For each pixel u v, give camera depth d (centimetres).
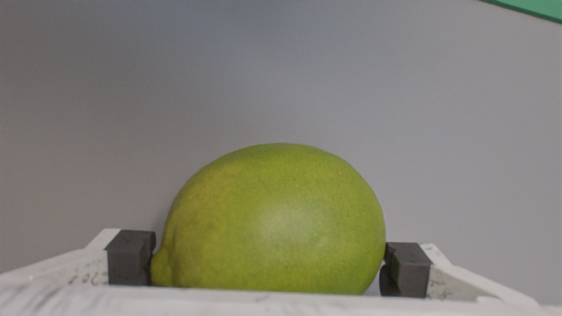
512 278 16.6
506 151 18.6
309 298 7.9
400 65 19.4
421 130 18.4
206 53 18.2
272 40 18.9
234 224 10.2
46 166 15.5
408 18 20.5
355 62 19.1
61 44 17.3
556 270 17.0
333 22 19.7
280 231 10.2
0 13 17.4
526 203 17.8
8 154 15.5
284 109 17.8
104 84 17.0
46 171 15.5
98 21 18.0
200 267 10.4
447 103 19.1
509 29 21.1
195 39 18.3
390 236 16.5
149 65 17.6
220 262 10.2
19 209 14.9
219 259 10.2
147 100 17.0
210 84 17.7
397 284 11.6
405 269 11.5
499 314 7.7
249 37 18.8
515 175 18.2
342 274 10.7
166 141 16.5
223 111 17.3
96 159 15.9
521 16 21.6
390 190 17.2
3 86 16.4
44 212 14.9
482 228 17.1
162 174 16.0
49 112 16.2
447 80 19.5
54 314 7.0
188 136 16.7
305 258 10.2
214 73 17.9
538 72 20.4
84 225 15.0
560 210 17.9
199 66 17.9
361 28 19.9
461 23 20.8
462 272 11.0
